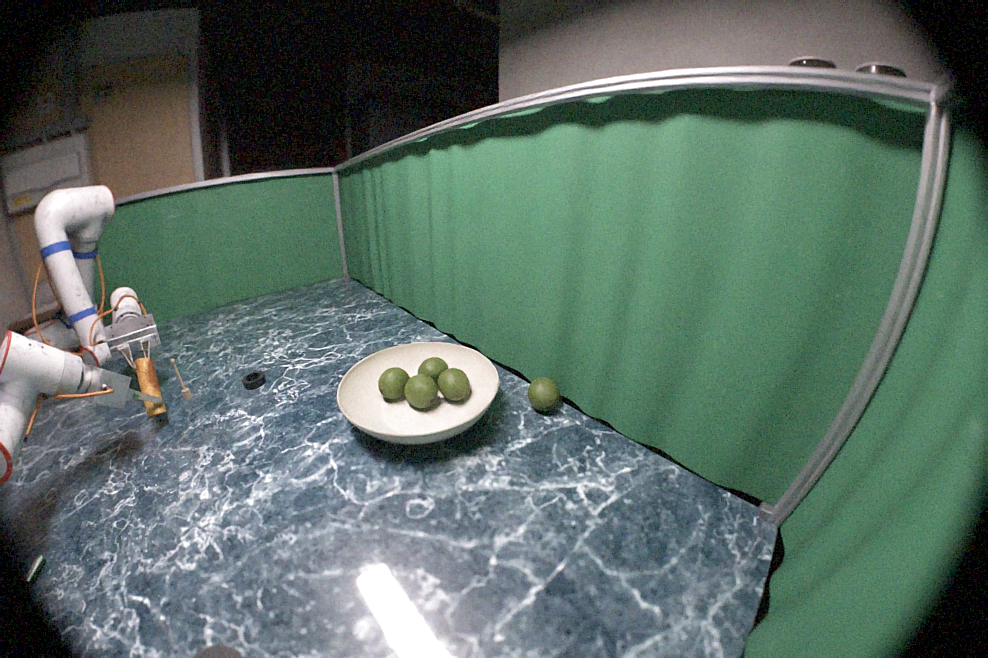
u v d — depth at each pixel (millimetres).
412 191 850
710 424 390
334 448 482
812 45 404
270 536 316
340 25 2738
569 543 338
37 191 541
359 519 363
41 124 473
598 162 431
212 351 777
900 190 152
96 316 466
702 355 389
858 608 86
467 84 2794
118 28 557
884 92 120
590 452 484
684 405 427
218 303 1163
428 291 951
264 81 2954
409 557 320
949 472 65
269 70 2839
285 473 419
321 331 923
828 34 357
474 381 630
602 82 348
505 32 1127
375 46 3276
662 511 365
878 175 167
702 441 405
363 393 578
